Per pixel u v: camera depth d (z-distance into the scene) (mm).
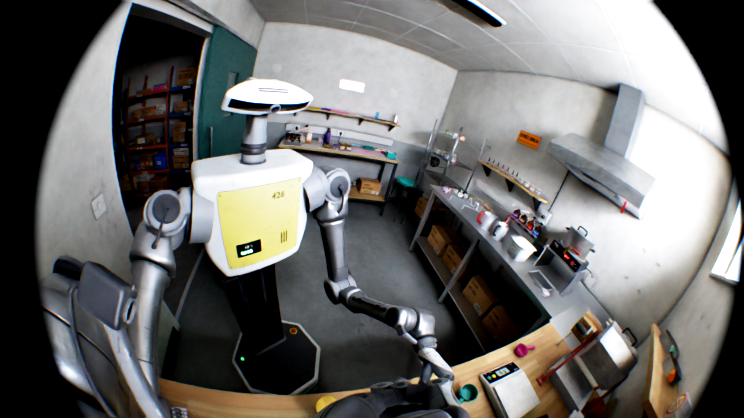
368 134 3050
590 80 921
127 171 1475
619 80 609
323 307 1737
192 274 1454
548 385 588
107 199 366
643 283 732
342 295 715
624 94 632
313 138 2849
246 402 366
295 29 1780
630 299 819
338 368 1325
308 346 1163
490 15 849
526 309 1769
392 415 122
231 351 1120
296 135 2311
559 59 965
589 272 1208
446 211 3115
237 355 931
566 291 1212
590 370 480
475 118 2499
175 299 1185
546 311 1019
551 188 1586
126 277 521
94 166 241
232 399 354
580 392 537
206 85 992
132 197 1779
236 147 2157
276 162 456
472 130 2572
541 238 1647
